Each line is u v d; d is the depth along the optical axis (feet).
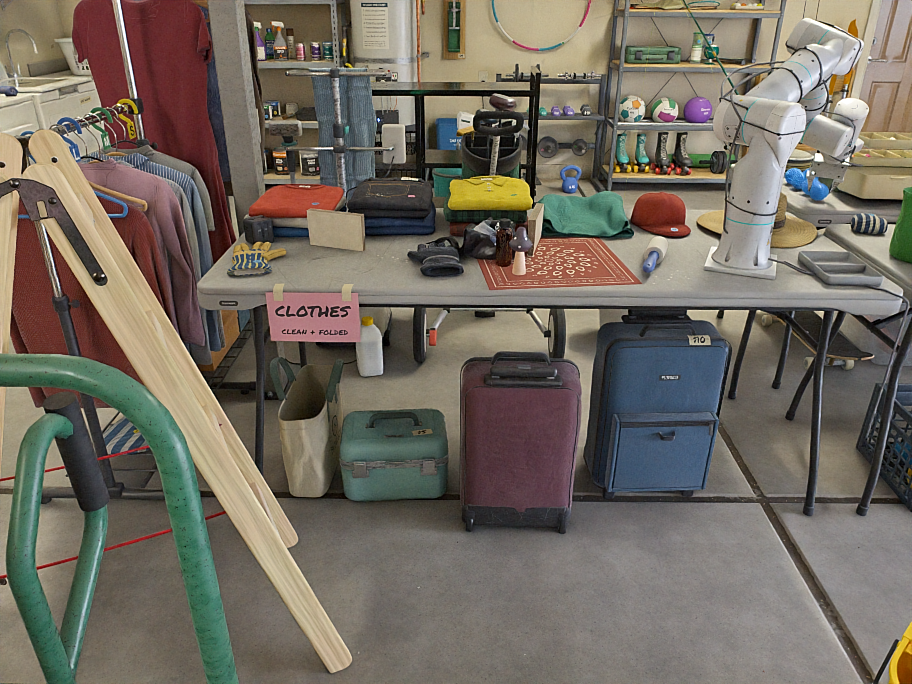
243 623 5.714
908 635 4.566
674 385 6.505
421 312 9.384
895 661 4.397
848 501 7.131
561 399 6.008
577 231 7.049
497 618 5.769
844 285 5.888
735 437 8.131
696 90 18.362
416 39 16.638
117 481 7.377
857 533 6.672
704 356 6.395
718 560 6.359
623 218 7.007
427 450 6.811
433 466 6.843
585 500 7.155
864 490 6.822
